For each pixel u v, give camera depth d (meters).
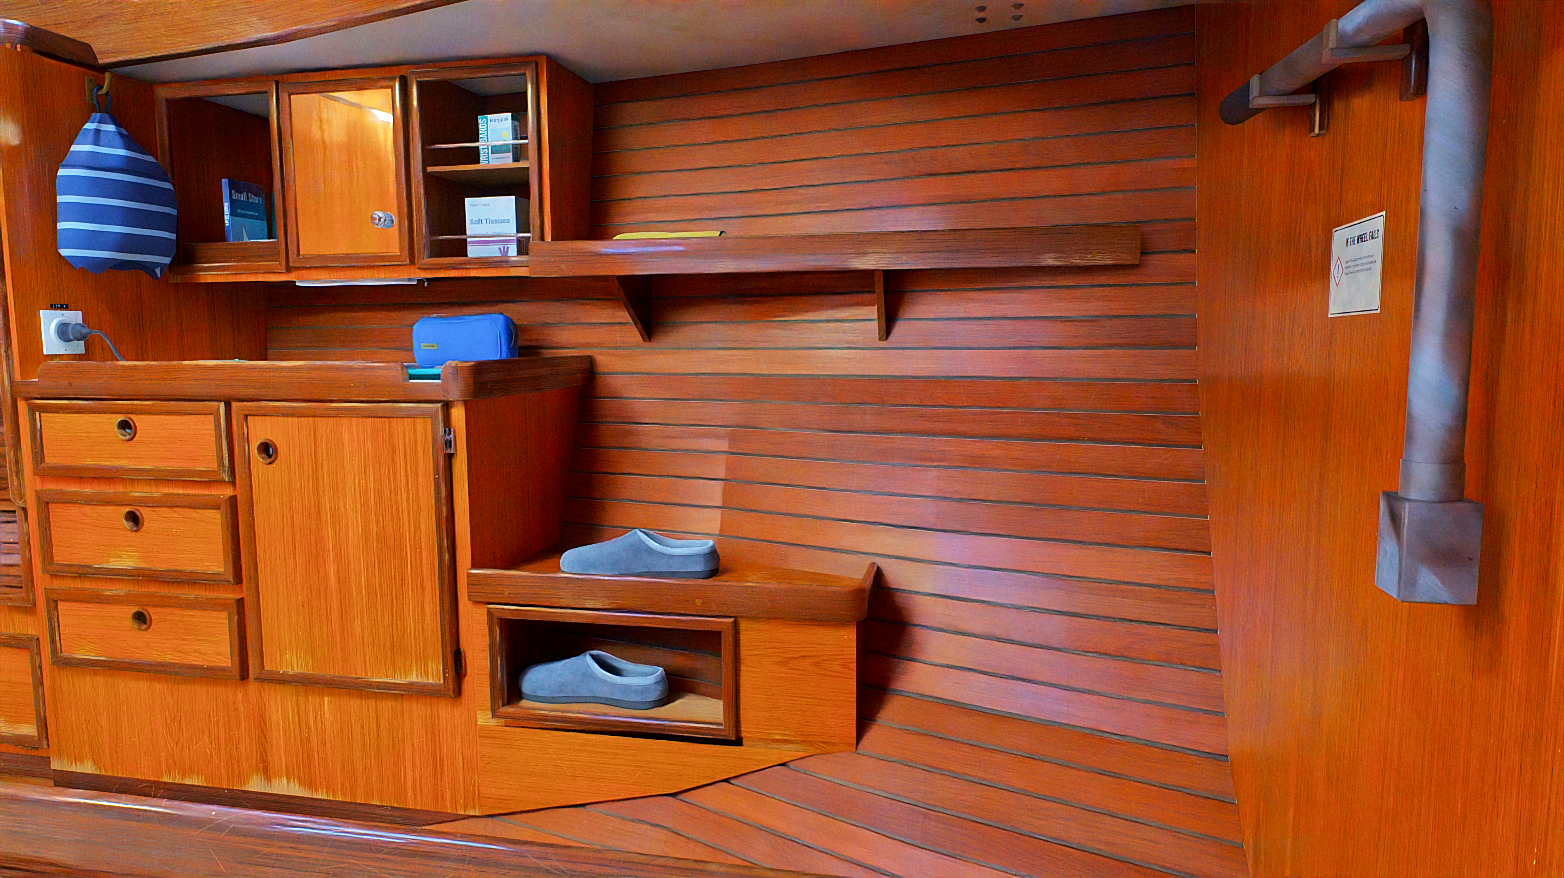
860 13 1.675
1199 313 1.559
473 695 1.668
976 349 1.738
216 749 1.797
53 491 1.790
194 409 1.703
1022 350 1.695
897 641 1.606
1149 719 1.385
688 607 1.547
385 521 1.653
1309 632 1.003
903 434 1.742
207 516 1.730
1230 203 1.368
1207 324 1.500
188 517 1.739
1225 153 1.403
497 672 1.637
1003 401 1.686
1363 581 0.861
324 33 1.759
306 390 1.653
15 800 0.749
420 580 1.651
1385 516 0.655
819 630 1.521
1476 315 0.669
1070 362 1.657
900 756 1.493
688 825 1.566
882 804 1.449
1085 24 1.707
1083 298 1.656
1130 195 1.642
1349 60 0.771
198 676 1.764
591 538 1.949
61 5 1.893
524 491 1.825
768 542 1.794
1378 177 0.844
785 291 1.911
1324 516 0.964
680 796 1.612
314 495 1.678
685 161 2.023
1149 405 1.579
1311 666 0.995
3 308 1.794
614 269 1.791
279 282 2.410
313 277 2.041
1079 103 1.696
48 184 1.849
